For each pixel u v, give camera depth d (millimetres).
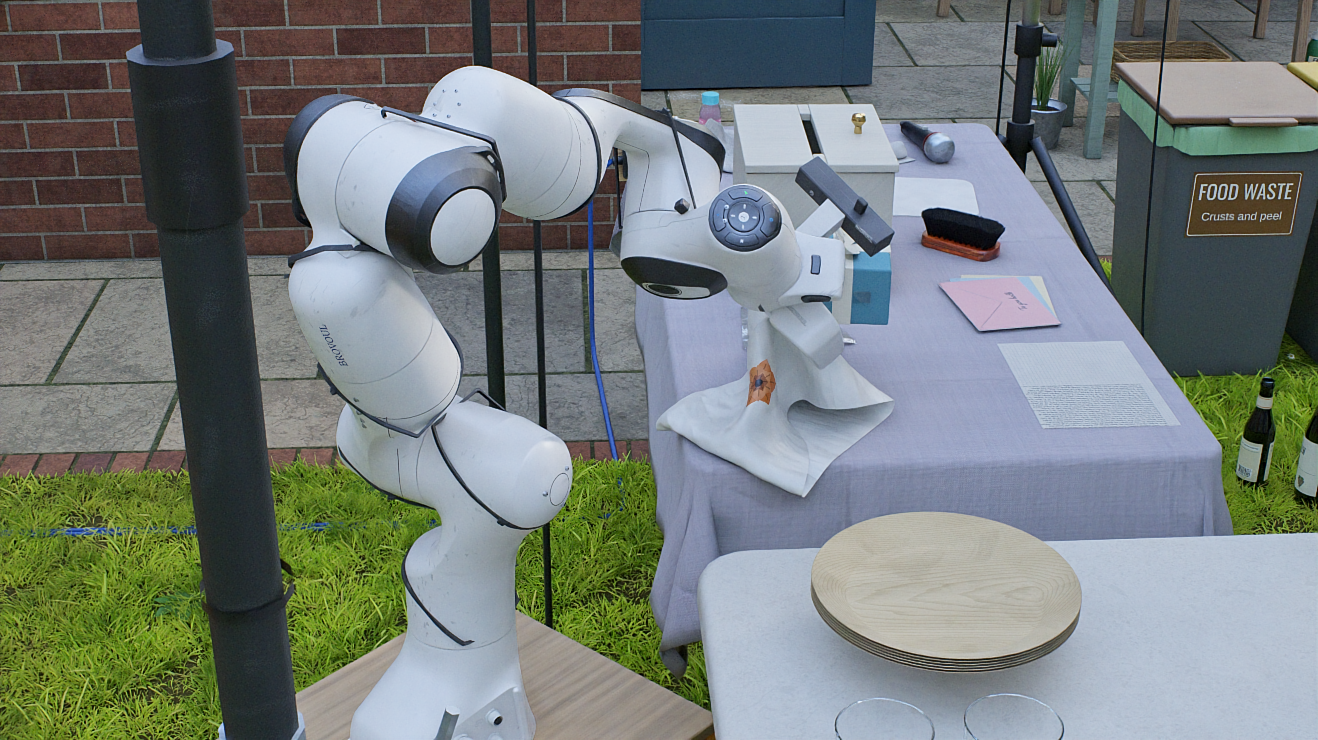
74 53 4211
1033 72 3444
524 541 3180
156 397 3751
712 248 1705
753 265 1714
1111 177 5048
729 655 1633
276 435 3594
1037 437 2022
